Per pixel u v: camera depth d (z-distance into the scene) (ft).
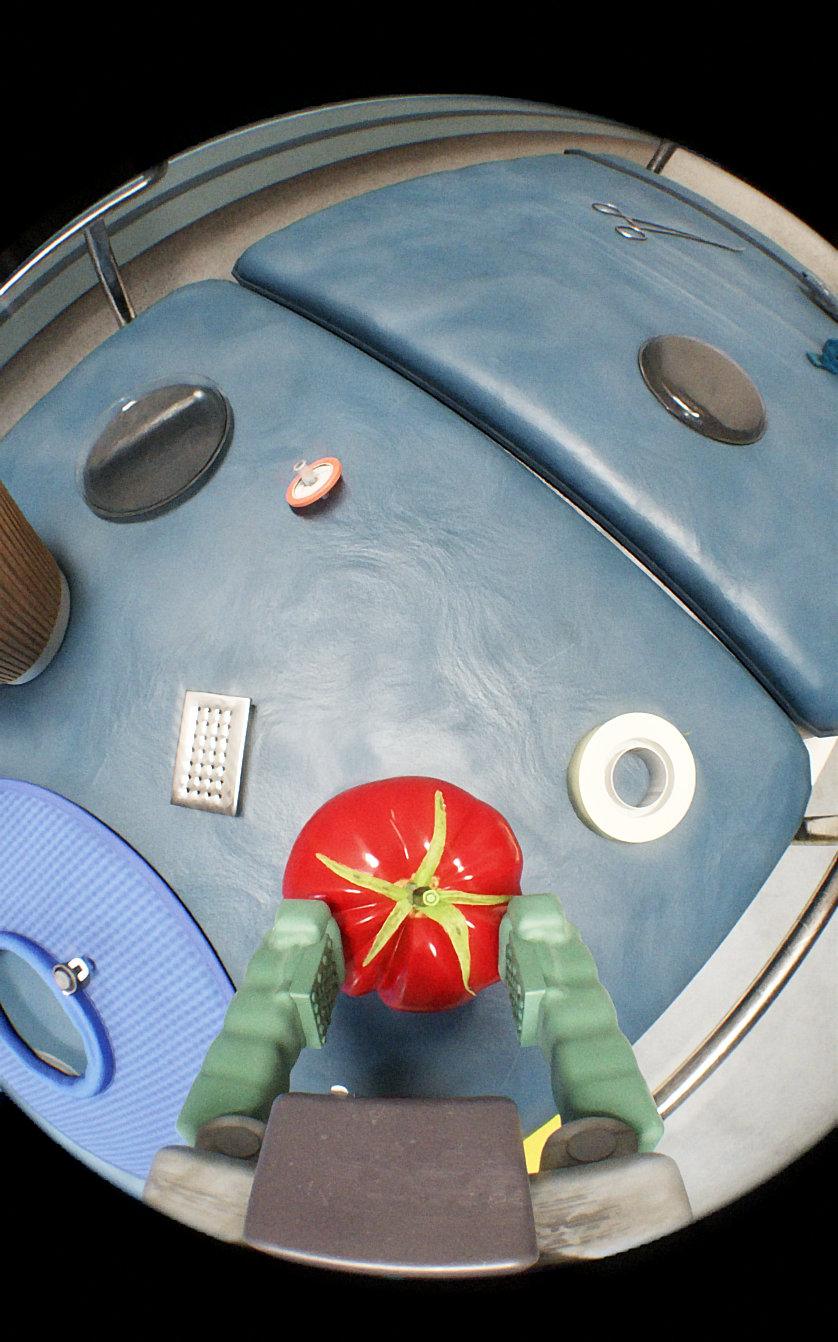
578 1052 0.335
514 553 0.905
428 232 1.084
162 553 0.868
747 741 0.858
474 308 1.021
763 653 0.924
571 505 0.989
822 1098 2.850
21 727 0.792
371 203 1.120
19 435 0.921
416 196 1.138
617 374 0.998
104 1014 0.683
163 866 0.769
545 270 1.067
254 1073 0.315
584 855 0.809
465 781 0.822
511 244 1.088
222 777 0.764
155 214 0.991
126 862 0.744
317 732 0.825
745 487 0.965
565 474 0.984
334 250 1.056
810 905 0.847
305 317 1.095
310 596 0.865
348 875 0.587
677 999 3.127
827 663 0.899
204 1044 0.691
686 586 0.963
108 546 0.866
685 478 0.956
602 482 0.960
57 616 0.778
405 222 1.095
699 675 0.876
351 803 0.645
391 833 0.623
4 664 0.679
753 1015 0.771
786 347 1.095
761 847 0.824
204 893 0.766
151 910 0.732
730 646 0.958
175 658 0.834
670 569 0.964
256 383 0.947
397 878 0.606
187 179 0.909
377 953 0.581
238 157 0.948
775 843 0.830
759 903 3.281
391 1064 0.726
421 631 0.863
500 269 1.057
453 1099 0.190
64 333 1.215
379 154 1.412
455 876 0.607
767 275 1.204
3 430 1.300
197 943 0.732
